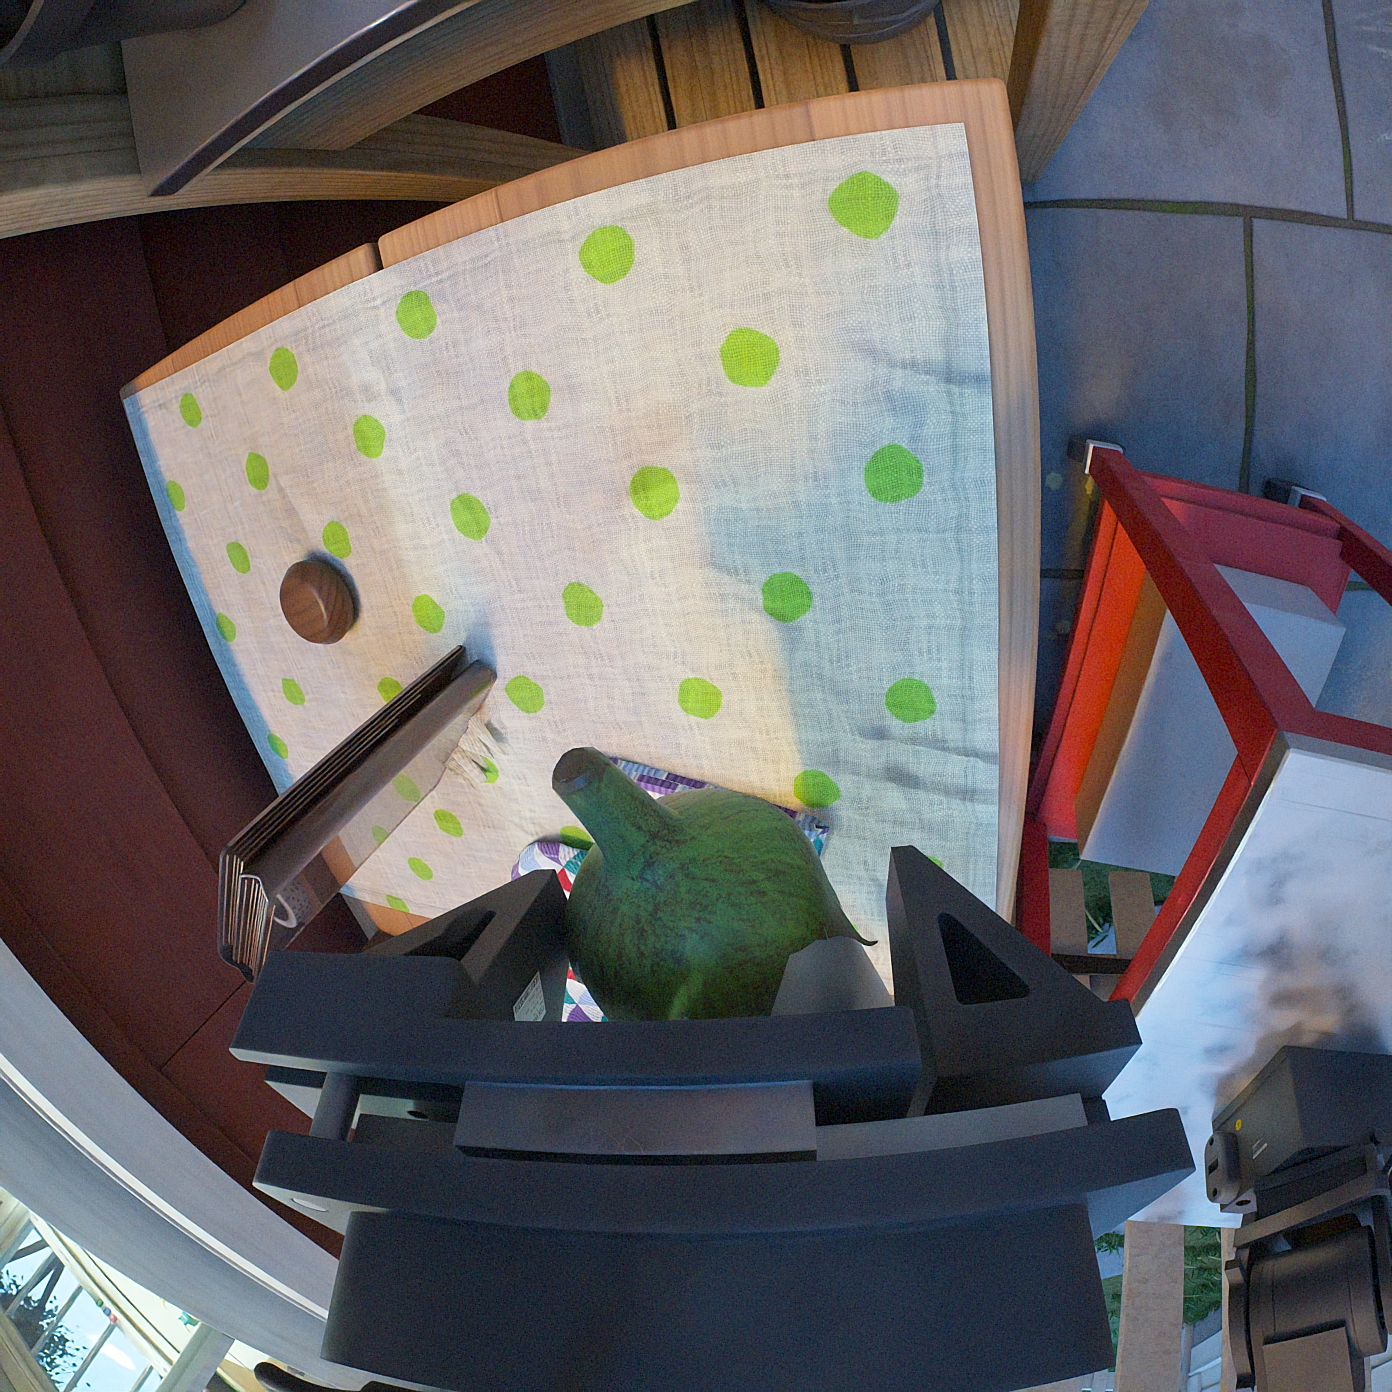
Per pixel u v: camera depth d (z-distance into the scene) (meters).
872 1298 0.055
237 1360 1.557
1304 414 0.648
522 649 0.251
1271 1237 0.258
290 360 0.216
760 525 0.198
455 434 0.213
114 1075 0.241
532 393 0.197
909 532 0.185
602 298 0.176
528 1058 0.076
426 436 0.217
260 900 0.179
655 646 0.232
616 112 0.548
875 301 0.155
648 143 0.149
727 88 0.509
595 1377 0.051
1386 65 0.367
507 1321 0.056
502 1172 0.065
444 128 0.349
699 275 0.165
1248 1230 0.258
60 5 0.084
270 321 0.211
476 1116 0.073
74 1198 0.287
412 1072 0.076
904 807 0.233
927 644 0.200
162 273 0.282
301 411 0.227
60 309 0.232
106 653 0.291
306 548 0.262
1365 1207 0.223
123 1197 0.320
